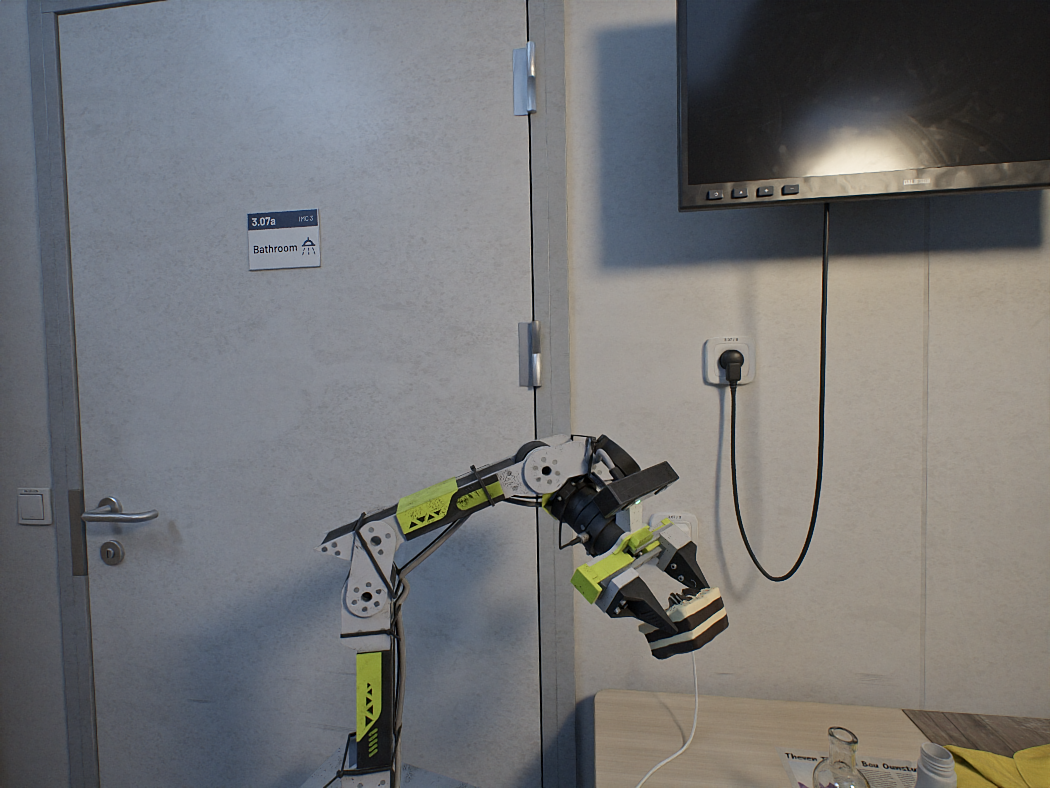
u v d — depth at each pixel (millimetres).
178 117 989
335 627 986
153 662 1048
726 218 863
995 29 645
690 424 885
